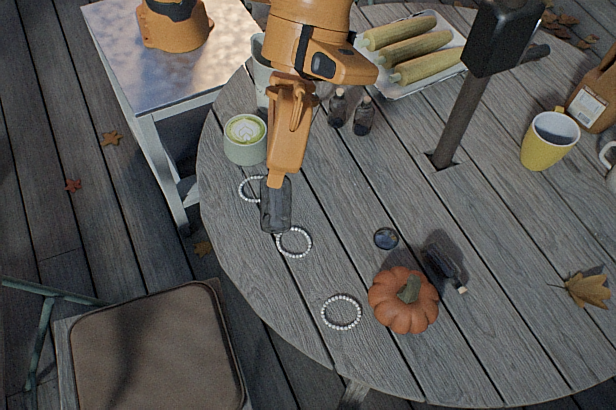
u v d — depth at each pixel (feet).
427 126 3.771
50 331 5.297
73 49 7.315
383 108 3.845
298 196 3.427
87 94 6.902
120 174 6.277
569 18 7.974
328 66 1.763
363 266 3.183
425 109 3.853
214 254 5.774
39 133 6.550
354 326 2.989
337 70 1.746
